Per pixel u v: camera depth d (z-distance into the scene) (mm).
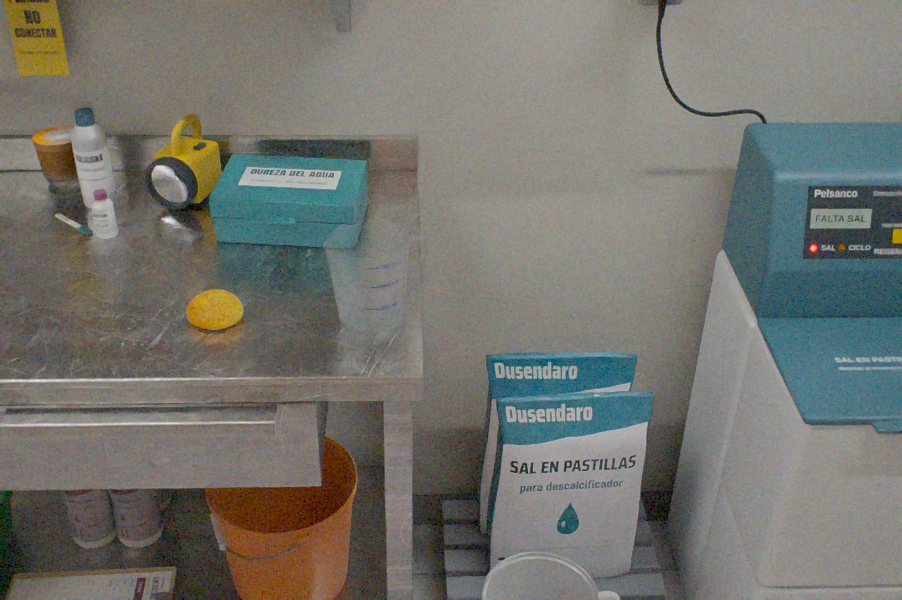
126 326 1440
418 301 1503
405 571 1608
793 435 1540
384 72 1759
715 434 1930
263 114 1793
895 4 1726
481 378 2132
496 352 2097
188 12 1689
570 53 1752
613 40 1742
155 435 1358
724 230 1957
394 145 1809
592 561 2047
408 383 1365
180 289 1517
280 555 1739
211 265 1572
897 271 1673
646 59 1763
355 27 1714
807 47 1762
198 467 1438
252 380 1352
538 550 2016
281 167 1667
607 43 1745
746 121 1834
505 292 2017
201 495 2126
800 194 1636
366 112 1798
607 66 1768
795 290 1686
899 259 1667
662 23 1729
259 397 1368
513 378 1969
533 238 1951
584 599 1878
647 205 1921
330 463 1934
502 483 1924
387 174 1824
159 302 1489
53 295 1499
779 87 1801
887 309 1714
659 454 2268
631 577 2086
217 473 1445
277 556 1739
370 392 1370
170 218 1685
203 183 1704
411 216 1704
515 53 1749
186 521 2067
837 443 1531
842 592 1717
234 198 1580
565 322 2062
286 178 1635
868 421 1503
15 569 1959
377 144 1807
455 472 2275
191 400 1367
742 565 1779
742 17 1729
